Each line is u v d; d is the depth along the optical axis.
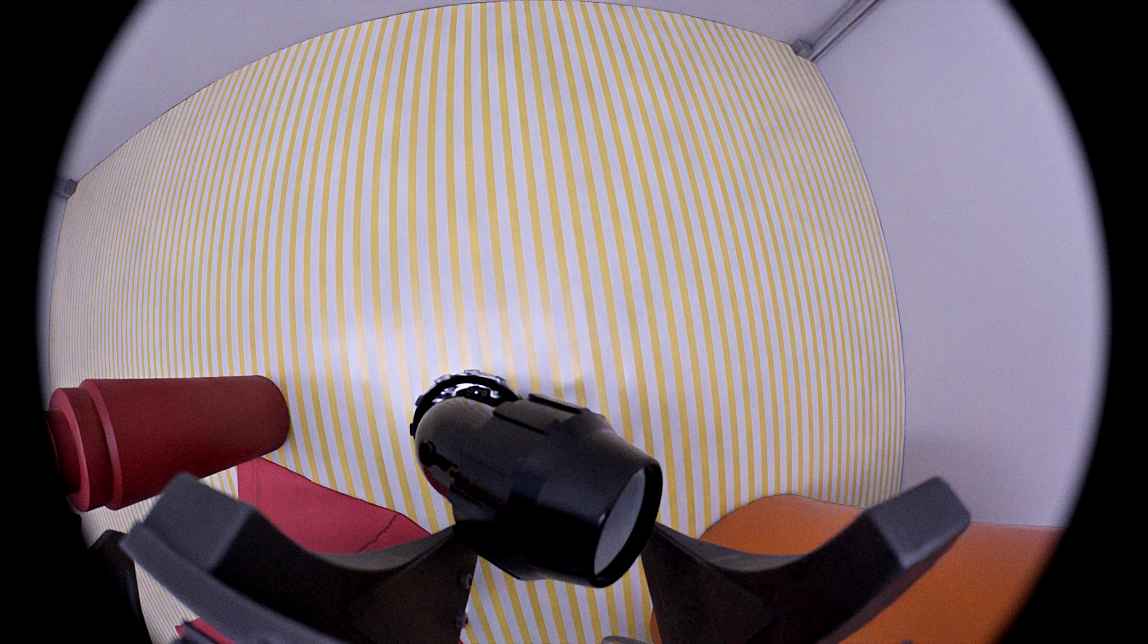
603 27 0.269
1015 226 0.132
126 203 0.162
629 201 0.251
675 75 0.274
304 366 0.201
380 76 0.230
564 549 0.081
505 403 0.113
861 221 0.298
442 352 0.219
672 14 0.287
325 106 0.219
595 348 0.236
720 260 0.259
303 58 0.218
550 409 0.111
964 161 0.174
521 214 0.237
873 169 0.297
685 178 0.261
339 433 0.201
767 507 0.218
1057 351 0.095
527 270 0.234
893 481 0.278
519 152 0.241
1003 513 0.124
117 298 0.156
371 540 0.194
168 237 0.180
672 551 0.088
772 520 0.196
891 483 0.277
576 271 0.239
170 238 0.180
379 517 0.197
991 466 0.156
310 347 0.204
